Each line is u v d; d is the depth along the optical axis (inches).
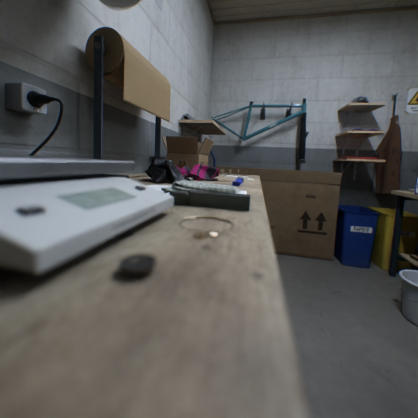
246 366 3.39
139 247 7.74
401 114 93.02
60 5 26.64
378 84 94.00
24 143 23.52
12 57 21.90
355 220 83.94
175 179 29.15
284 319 4.47
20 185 7.88
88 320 4.18
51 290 5.05
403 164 94.11
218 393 2.97
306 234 91.58
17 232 5.15
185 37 69.05
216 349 3.67
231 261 7.00
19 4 22.22
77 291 5.06
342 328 52.48
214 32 106.38
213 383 3.11
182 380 3.13
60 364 3.28
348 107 89.63
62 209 6.91
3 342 3.61
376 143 95.64
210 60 103.31
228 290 5.40
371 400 36.37
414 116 92.13
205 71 95.64
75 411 2.68
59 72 27.13
